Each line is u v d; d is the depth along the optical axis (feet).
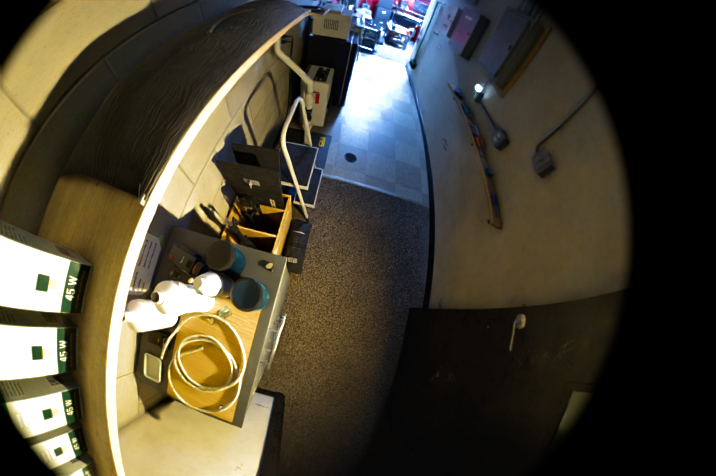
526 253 1.760
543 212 1.459
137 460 0.751
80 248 0.537
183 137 0.684
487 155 2.882
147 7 0.583
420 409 2.501
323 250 4.979
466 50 2.636
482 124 2.940
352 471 2.967
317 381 4.018
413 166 5.831
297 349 4.269
